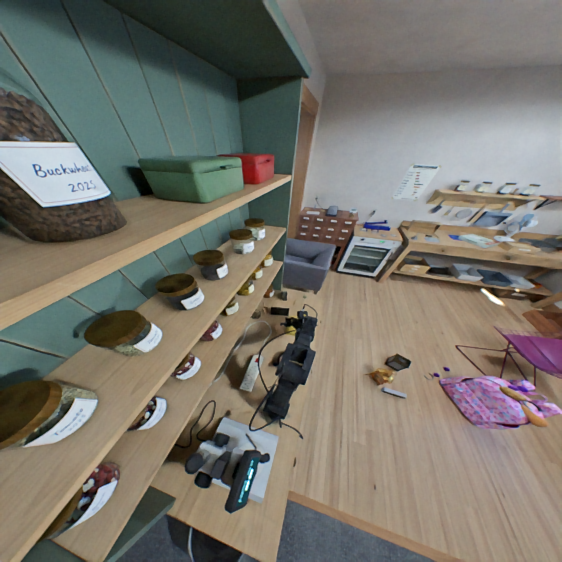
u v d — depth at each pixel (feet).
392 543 2.951
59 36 0.685
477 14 2.669
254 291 2.651
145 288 1.381
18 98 0.403
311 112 4.819
